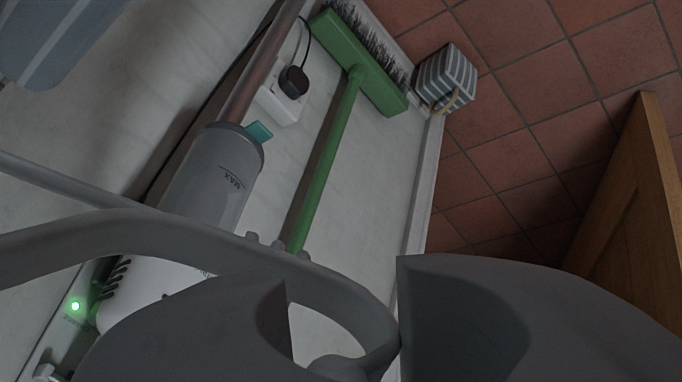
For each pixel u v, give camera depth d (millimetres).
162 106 700
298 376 55
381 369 119
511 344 69
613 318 62
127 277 449
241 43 857
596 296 69
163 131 691
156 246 134
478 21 1158
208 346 64
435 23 1190
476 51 1221
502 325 72
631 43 1097
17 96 546
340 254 903
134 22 699
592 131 1310
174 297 95
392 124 1163
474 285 82
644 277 1030
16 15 302
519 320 65
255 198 788
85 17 293
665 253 920
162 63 719
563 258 1732
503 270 88
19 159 132
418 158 1210
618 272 1193
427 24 1197
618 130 1285
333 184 941
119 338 69
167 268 456
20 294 497
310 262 145
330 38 994
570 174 1441
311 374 56
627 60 1131
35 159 546
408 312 107
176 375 57
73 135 589
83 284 545
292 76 839
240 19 872
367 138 1069
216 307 80
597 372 51
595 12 1067
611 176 1318
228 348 63
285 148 870
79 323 529
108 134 626
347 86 992
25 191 529
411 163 1179
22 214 520
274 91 827
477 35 1187
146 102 682
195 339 66
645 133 1103
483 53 1219
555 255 1730
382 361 117
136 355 63
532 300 70
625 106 1226
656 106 1127
